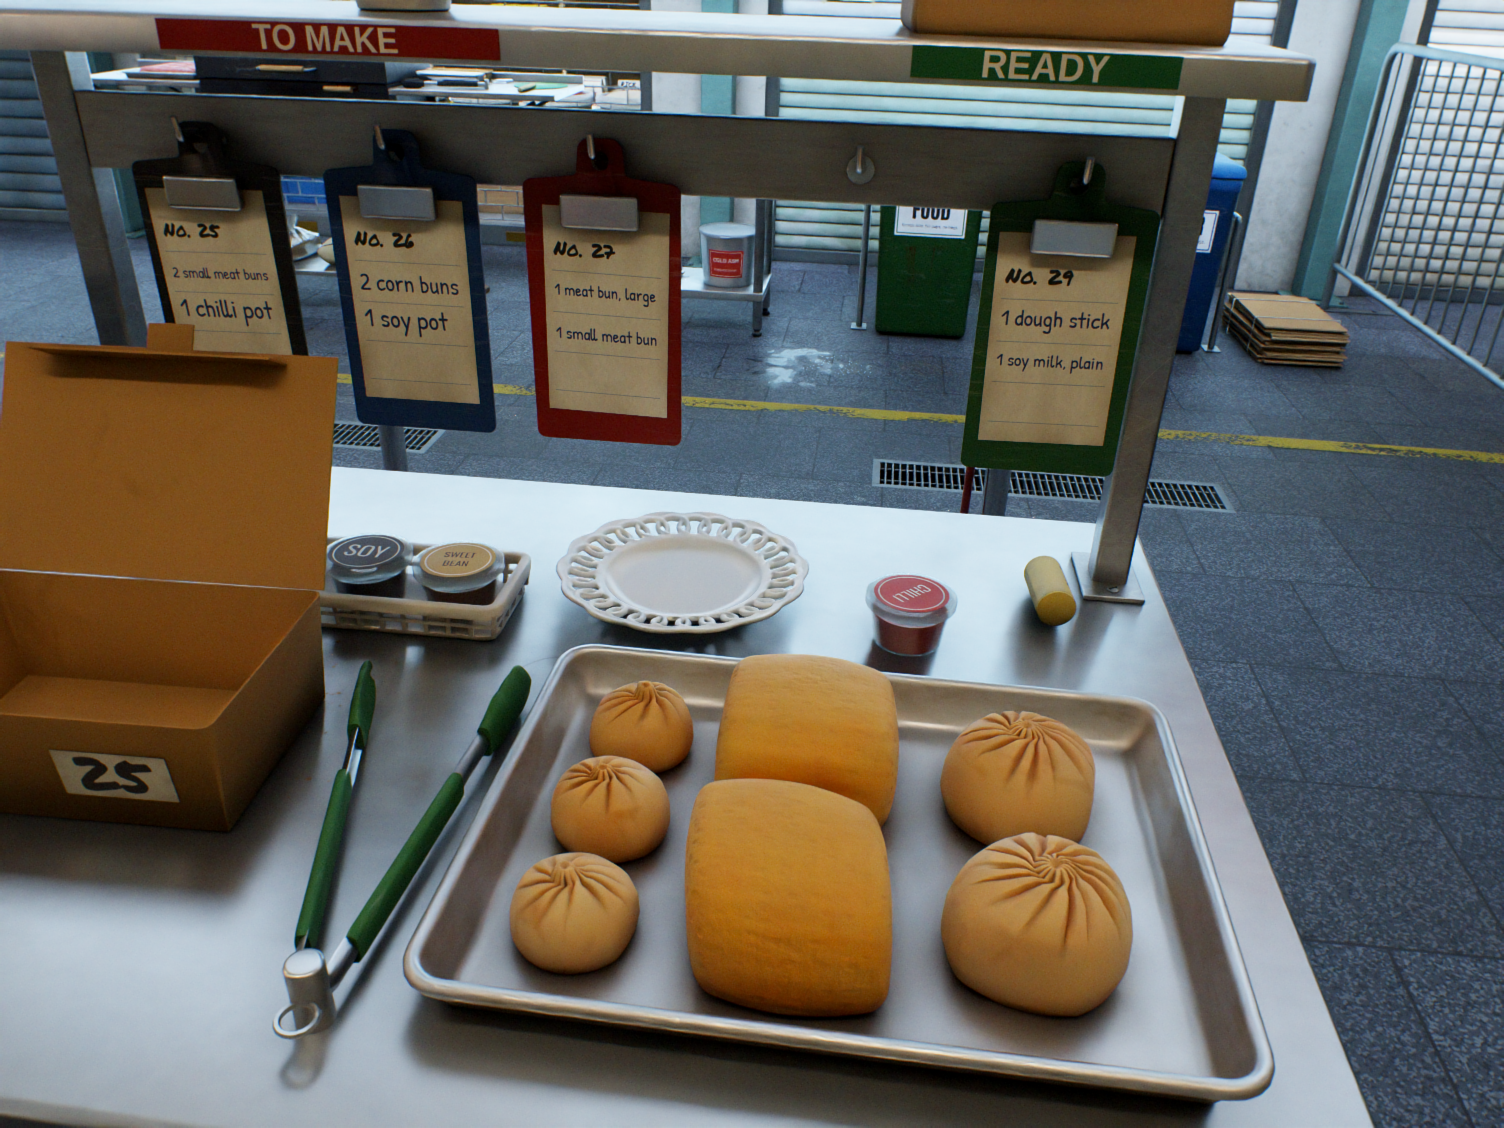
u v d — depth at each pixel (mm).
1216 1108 456
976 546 891
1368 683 2365
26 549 667
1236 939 499
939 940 527
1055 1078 437
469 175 732
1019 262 716
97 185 786
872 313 4719
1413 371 4260
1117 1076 435
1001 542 898
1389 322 4858
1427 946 1724
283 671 617
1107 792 625
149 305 4532
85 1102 442
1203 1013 490
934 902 549
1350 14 4689
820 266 5409
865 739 566
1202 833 558
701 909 474
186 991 492
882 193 726
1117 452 790
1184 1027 487
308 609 639
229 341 803
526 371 3947
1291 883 1837
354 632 753
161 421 662
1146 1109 455
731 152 725
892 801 583
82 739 550
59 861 558
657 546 852
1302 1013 499
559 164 740
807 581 833
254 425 659
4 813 587
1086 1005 481
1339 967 1683
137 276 4917
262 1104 445
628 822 553
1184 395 3933
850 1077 464
